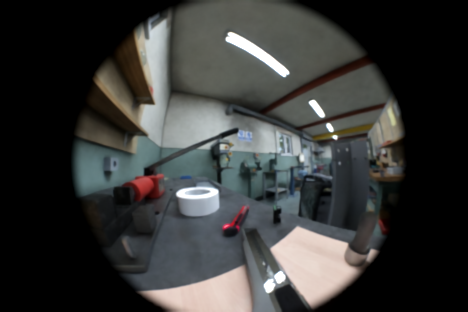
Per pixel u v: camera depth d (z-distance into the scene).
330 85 1.264
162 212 0.181
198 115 1.867
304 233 0.122
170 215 0.193
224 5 0.305
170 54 0.784
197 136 1.841
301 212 0.963
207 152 1.931
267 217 0.204
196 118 1.843
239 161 2.313
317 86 1.295
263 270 0.060
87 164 0.142
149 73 0.507
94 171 0.181
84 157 0.126
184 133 1.706
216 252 0.103
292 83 1.504
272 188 2.680
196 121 1.841
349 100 1.458
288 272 0.061
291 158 3.590
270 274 0.055
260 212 0.234
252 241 0.108
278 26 0.518
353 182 0.368
